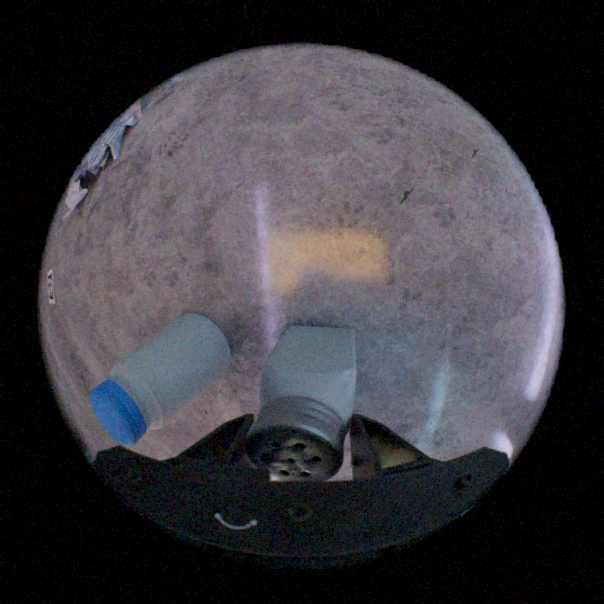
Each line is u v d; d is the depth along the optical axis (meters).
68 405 0.367
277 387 0.106
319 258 0.157
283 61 0.116
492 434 0.164
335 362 0.117
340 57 0.107
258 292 0.171
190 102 0.139
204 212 0.163
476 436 0.168
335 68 0.114
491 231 0.128
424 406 0.170
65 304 0.236
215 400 0.205
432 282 0.147
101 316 0.215
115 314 0.208
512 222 0.121
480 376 0.155
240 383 0.194
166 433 0.240
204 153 0.151
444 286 0.145
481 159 0.114
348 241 0.151
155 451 0.264
